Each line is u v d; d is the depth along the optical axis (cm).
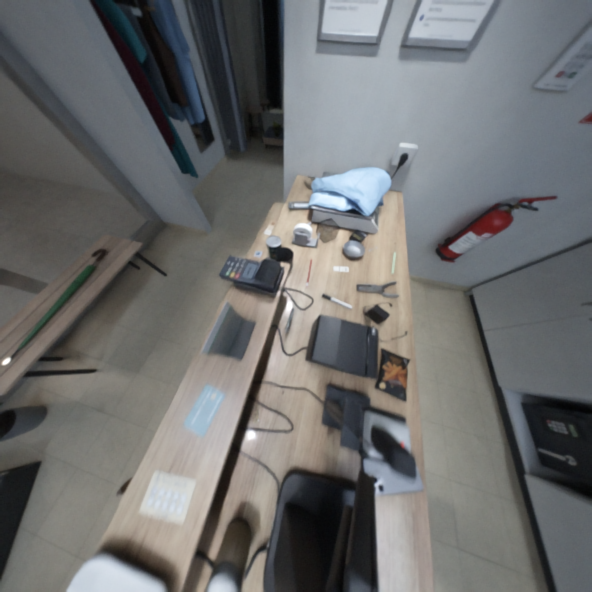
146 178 152.8
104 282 124.0
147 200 180.2
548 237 106.9
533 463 103.1
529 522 99.3
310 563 29.1
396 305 68.1
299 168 109.8
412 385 54.6
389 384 51.8
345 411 36.9
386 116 78.8
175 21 117.3
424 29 57.7
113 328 151.3
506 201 95.9
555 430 100.3
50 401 125.0
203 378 39.2
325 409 50.0
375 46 63.5
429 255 145.1
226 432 34.6
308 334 62.1
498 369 126.8
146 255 191.4
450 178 93.3
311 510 39.8
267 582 35.0
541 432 105.9
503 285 137.9
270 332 62.3
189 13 175.0
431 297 169.6
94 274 127.2
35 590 86.6
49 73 99.6
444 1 52.9
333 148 95.3
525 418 113.8
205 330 151.3
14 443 113.6
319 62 70.2
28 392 127.5
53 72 98.6
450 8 53.6
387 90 71.9
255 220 221.0
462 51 59.8
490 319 140.6
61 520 97.8
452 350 145.3
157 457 32.7
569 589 79.3
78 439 114.9
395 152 88.6
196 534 28.2
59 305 112.9
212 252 194.5
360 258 79.4
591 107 62.8
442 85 67.2
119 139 125.5
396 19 57.8
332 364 44.1
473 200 99.8
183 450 33.2
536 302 116.0
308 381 54.9
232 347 42.0
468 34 56.5
